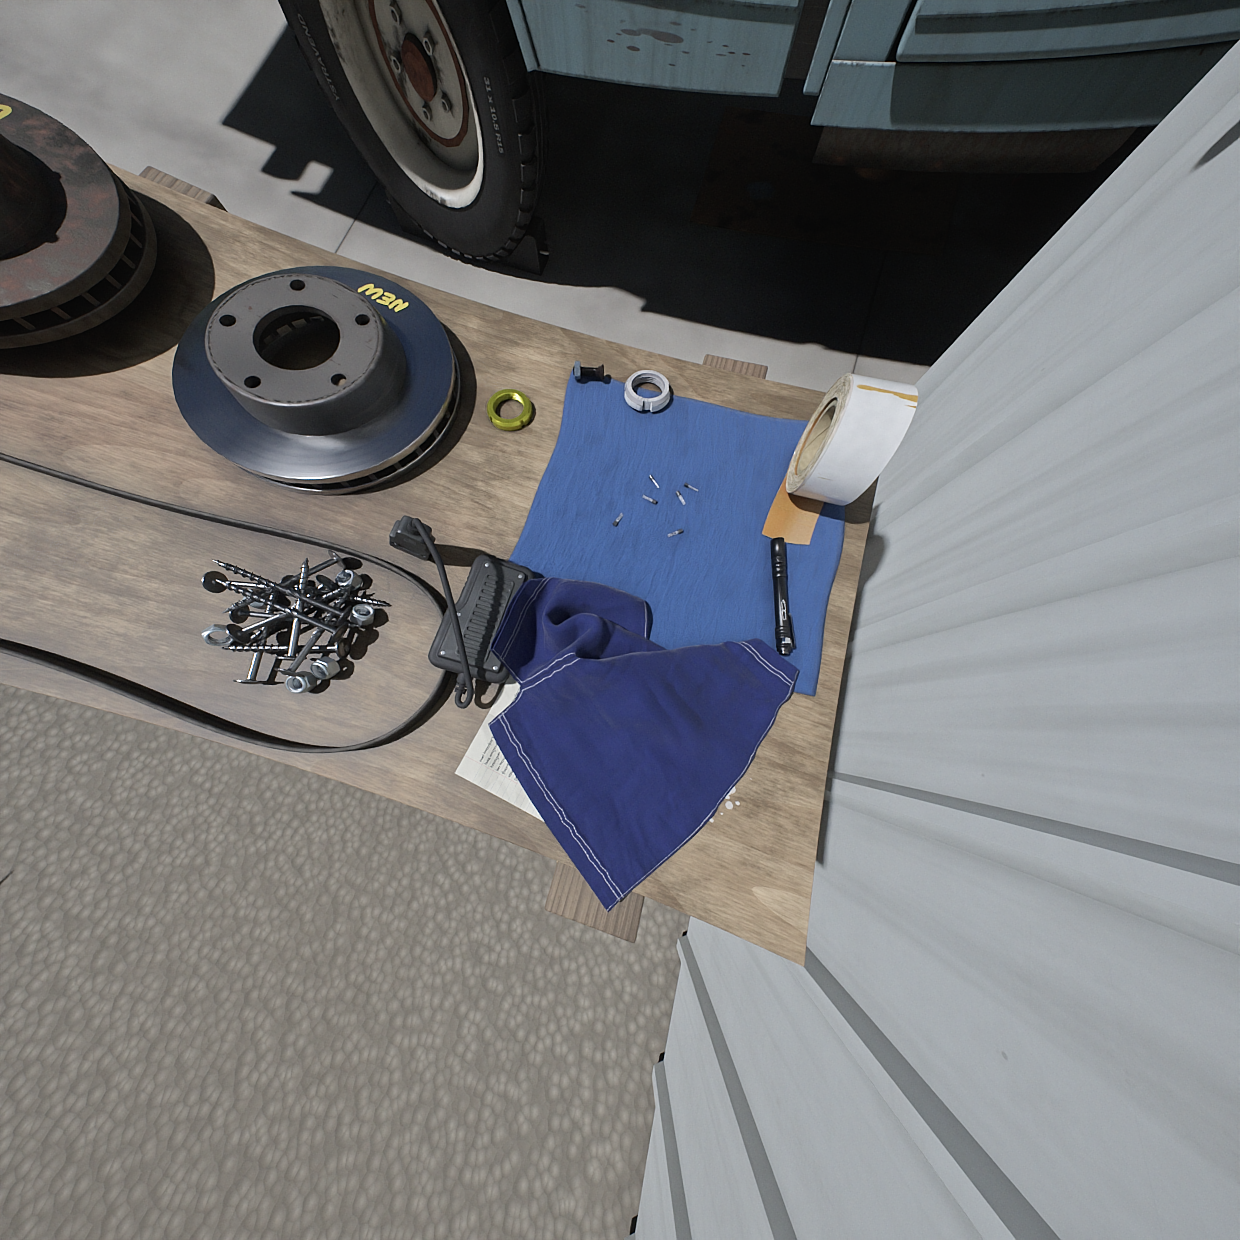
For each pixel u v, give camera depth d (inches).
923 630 18.10
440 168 55.46
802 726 14.33
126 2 72.68
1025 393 17.01
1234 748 9.50
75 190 18.47
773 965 22.20
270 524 16.73
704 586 15.86
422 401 17.16
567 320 58.73
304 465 16.23
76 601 15.79
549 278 60.87
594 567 16.13
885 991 15.27
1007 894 12.31
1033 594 13.84
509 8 38.10
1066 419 15.71
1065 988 10.81
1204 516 10.59
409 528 13.48
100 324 19.34
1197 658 10.35
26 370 18.57
